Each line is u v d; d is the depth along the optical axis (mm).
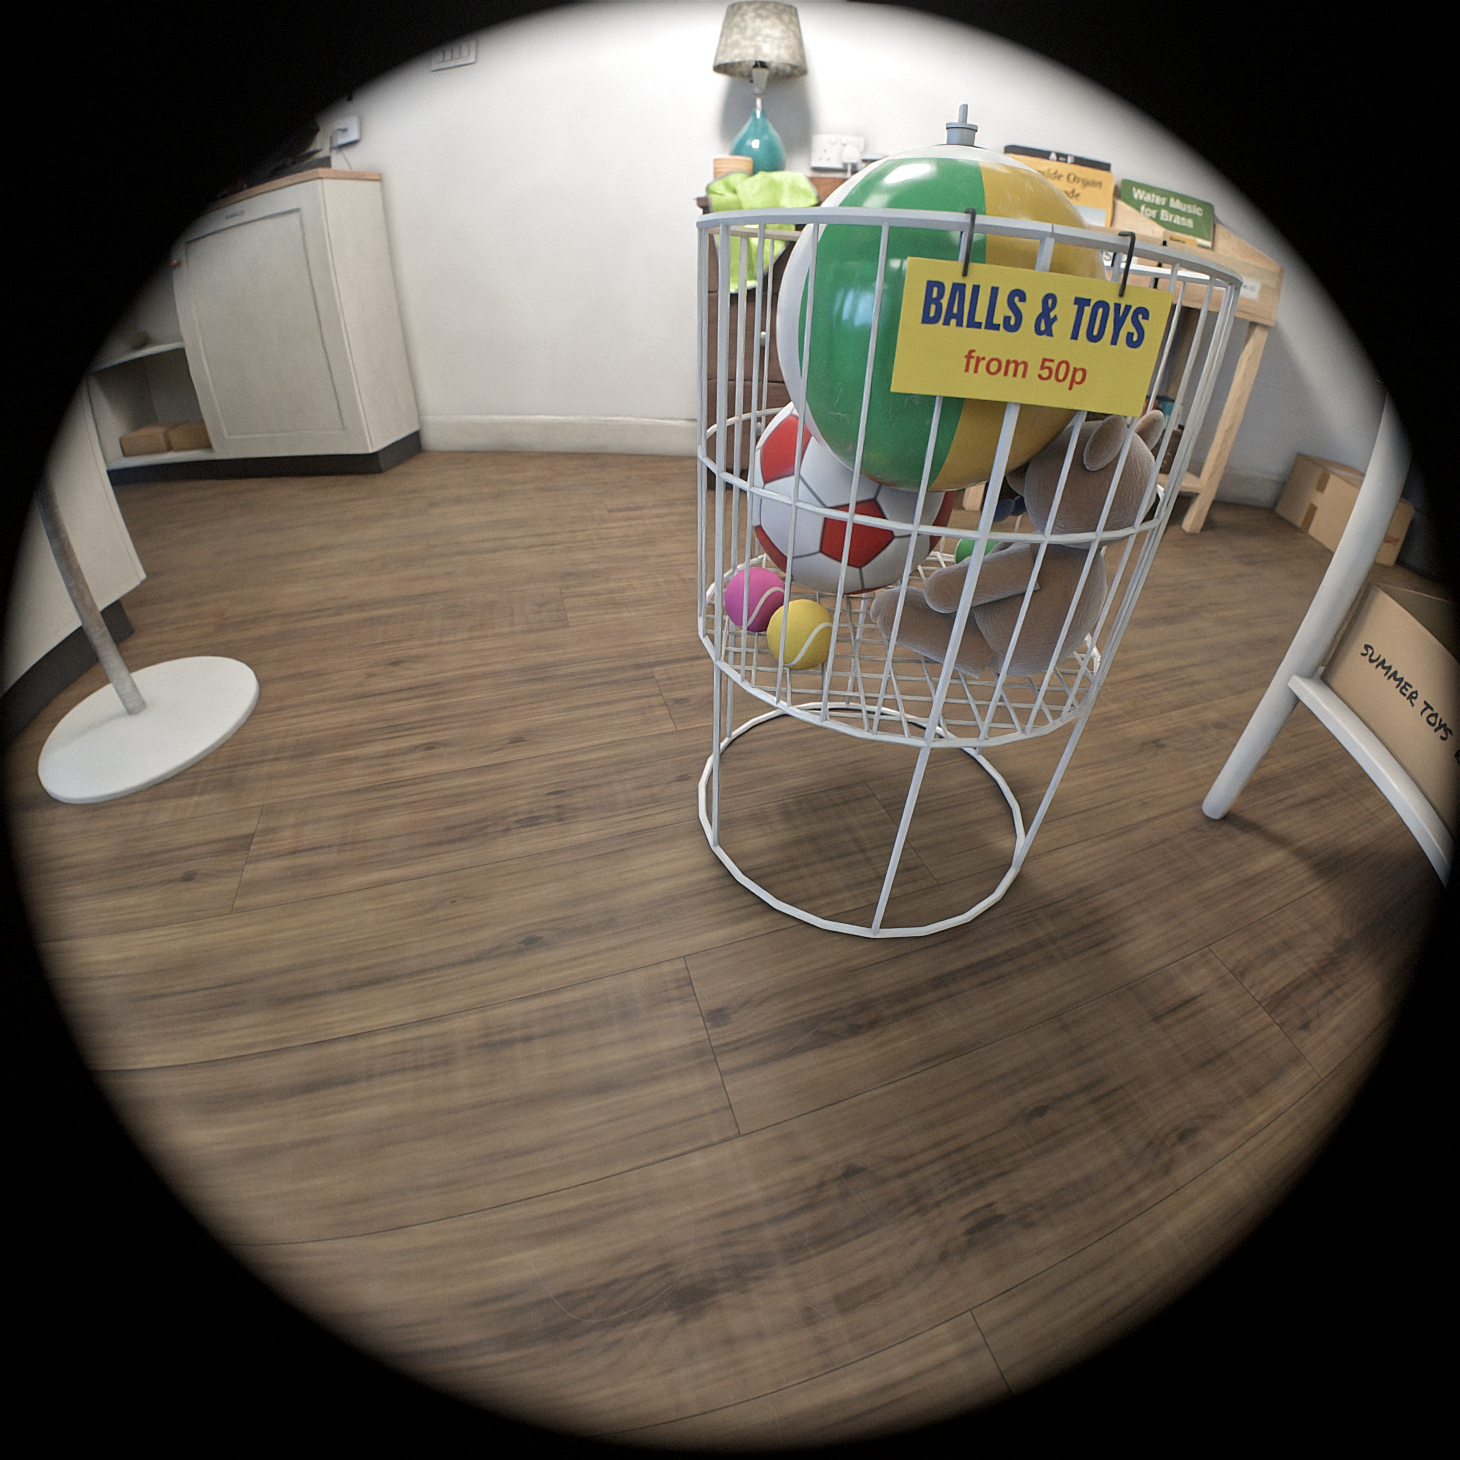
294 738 913
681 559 1461
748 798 841
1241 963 643
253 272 1580
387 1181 468
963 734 963
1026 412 383
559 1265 431
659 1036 584
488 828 786
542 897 706
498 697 1009
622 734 942
